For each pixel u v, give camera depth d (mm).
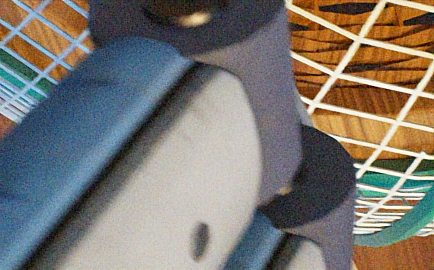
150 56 51
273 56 54
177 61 51
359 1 273
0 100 163
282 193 67
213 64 51
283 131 57
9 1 213
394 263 342
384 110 235
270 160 57
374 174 237
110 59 51
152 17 54
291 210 66
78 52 219
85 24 224
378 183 238
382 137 235
